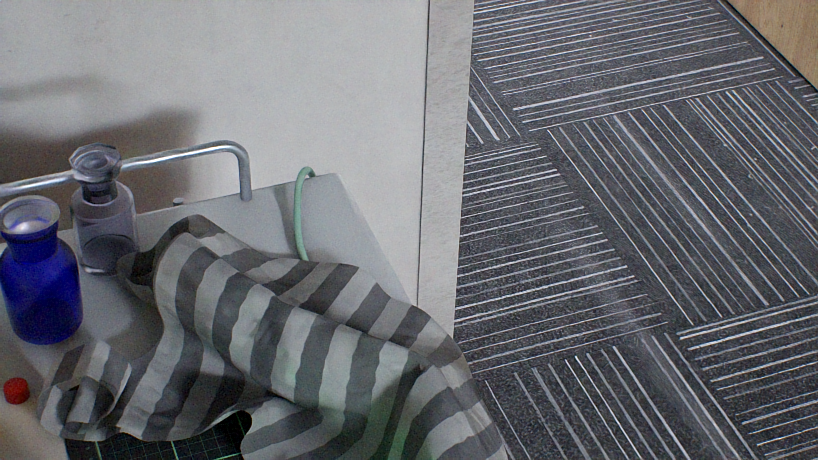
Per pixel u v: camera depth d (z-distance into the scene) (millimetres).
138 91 1500
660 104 3070
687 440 2358
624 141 2968
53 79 1454
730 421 2392
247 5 1482
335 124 1622
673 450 2341
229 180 1617
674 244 2727
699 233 2753
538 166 2897
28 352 1087
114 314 1121
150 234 1193
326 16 1526
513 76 3135
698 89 3115
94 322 1113
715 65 3187
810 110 3067
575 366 2479
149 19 1451
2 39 1405
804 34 3110
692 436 2365
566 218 2777
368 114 1630
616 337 2535
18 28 1404
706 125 3017
